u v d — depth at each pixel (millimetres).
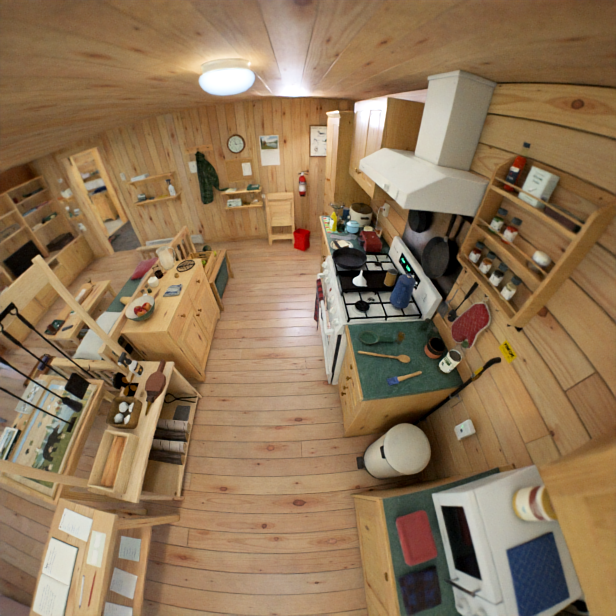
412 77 836
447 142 790
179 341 1549
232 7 275
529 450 603
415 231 1428
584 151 364
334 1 271
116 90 660
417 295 1400
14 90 264
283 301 2747
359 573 993
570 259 441
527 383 657
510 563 340
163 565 942
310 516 1262
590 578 157
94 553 531
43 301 2495
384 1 254
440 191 745
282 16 335
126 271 3279
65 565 454
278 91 1650
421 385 1033
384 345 1207
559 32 171
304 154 2889
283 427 1719
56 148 1947
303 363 2149
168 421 1538
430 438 1337
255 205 3241
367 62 696
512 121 574
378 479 1429
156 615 710
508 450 703
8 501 901
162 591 824
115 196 4425
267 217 3407
